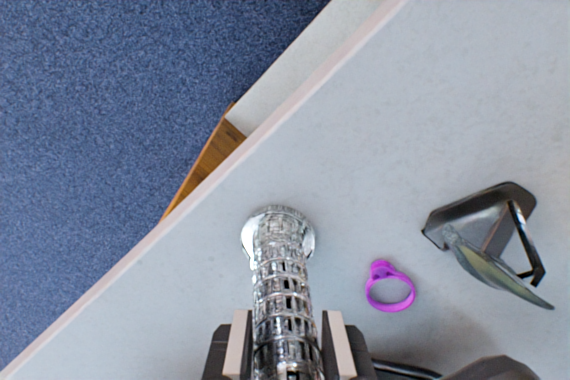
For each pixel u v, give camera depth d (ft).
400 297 0.810
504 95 0.619
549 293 0.775
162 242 0.794
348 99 0.637
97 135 3.440
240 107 2.856
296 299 0.598
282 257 0.653
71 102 3.326
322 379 0.529
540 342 0.829
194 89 3.190
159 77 3.171
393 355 0.883
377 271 0.762
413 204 0.713
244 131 2.936
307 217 0.743
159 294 0.857
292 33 2.947
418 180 0.691
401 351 0.876
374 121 0.650
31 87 3.299
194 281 0.834
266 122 0.736
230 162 0.740
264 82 2.762
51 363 0.972
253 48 3.014
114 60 3.143
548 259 0.742
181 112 3.286
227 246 0.787
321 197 0.721
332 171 0.696
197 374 0.961
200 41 3.024
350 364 0.454
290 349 0.528
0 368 4.856
